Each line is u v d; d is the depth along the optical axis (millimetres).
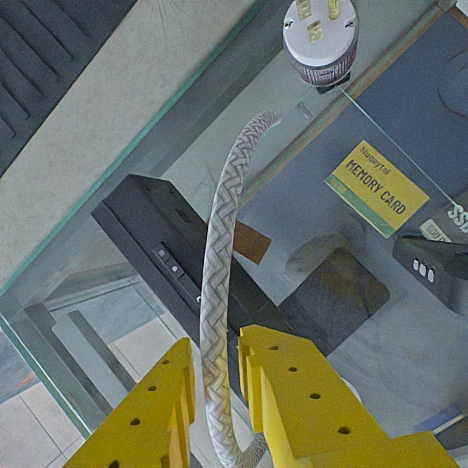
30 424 1506
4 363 461
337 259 416
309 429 68
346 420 70
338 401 75
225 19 262
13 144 305
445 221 545
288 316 433
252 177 637
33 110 299
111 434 72
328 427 69
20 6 295
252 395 91
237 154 108
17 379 564
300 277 596
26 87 299
